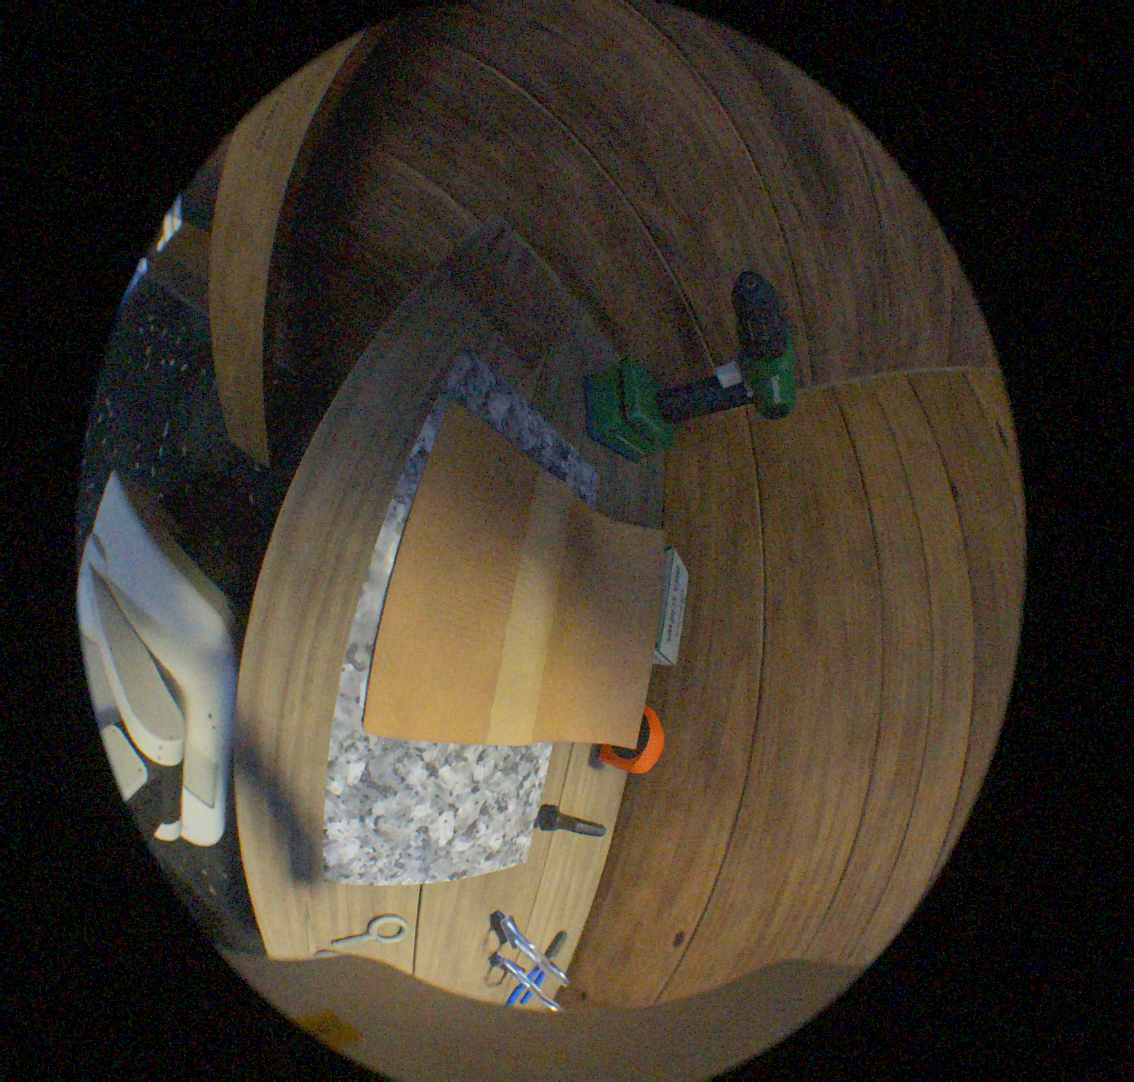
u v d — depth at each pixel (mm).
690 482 497
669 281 314
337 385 651
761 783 246
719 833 253
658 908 244
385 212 254
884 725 144
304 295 368
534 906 211
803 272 198
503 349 247
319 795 109
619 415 300
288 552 120
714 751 313
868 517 235
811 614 277
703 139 120
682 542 472
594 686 279
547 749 248
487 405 230
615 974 202
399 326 172
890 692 152
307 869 82
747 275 135
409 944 109
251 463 510
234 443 453
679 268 290
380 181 202
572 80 92
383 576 163
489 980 141
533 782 232
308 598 128
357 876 107
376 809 133
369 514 159
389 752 150
